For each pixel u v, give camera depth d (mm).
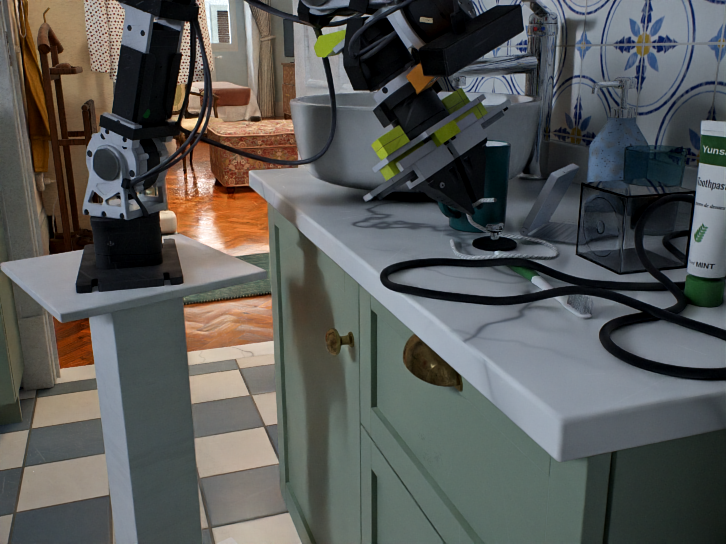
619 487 474
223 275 968
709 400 464
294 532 1564
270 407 2110
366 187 1022
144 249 970
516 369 498
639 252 671
